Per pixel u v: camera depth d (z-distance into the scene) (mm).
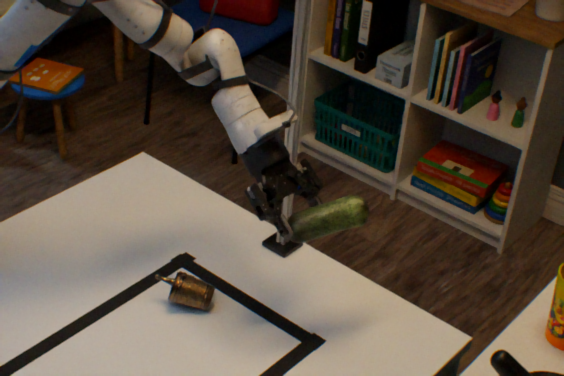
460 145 3444
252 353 1643
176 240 1889
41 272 1778
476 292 2991
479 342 2801
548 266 3129
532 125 2882
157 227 1919
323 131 3497
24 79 3305
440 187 3257
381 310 1761
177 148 3559
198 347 1645
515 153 3305
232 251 1873
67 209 1947
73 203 1966
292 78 1680
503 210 3161
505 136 2975
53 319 1676
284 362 1630
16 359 1589
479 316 2897
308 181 1627
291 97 1703
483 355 1439
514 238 3207
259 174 1551
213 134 3661
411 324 1735
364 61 3231
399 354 1668
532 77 3140
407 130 3224
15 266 1787
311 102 3507
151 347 1636
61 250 1836
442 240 3204
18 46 1388
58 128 3362
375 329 1717
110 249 1850
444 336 1715
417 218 3300
